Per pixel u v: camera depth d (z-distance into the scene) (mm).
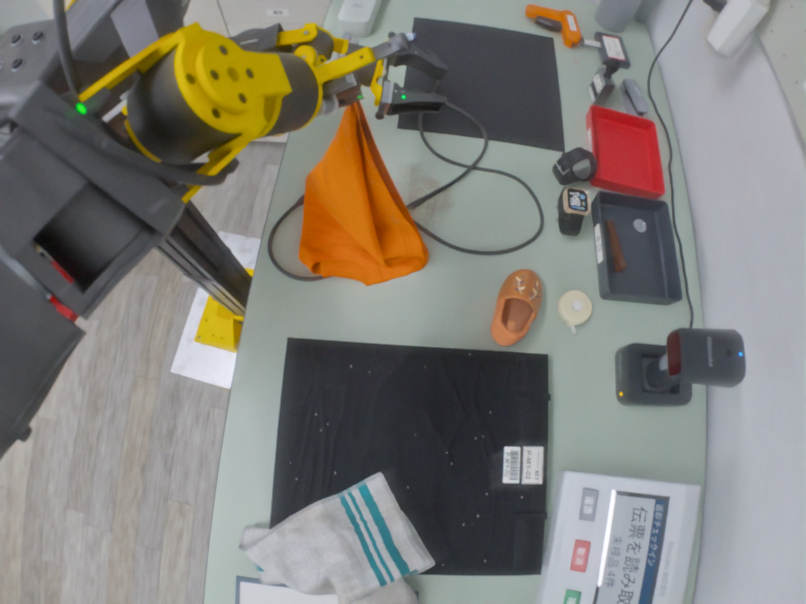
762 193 502
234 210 1573
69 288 156
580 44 758
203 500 1309
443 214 659
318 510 516
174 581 1234
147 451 1343
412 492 531
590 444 573
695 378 419
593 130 707
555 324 617
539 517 518
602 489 507
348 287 627
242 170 1619
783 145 451
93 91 157
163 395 1394
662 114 729
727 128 576
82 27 180
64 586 1202
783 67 400
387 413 554
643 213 665
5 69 236
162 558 1252
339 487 531
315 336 608
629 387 553
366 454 542
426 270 635
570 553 500
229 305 817
